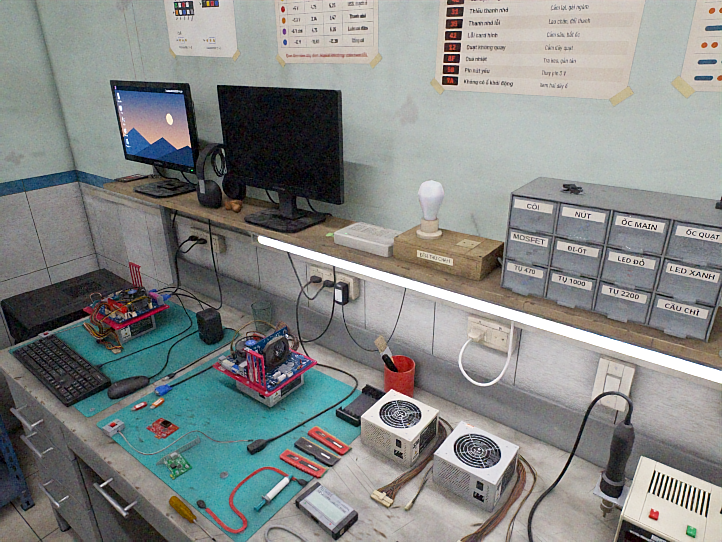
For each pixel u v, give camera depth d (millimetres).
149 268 2386
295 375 1426
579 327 930
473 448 1170
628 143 978
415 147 1275
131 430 1355
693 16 855
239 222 1431
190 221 2004
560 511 1105
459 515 1098
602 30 943
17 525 2062
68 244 2587
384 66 1254
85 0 1979
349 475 1205
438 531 1062
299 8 1355
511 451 1156
